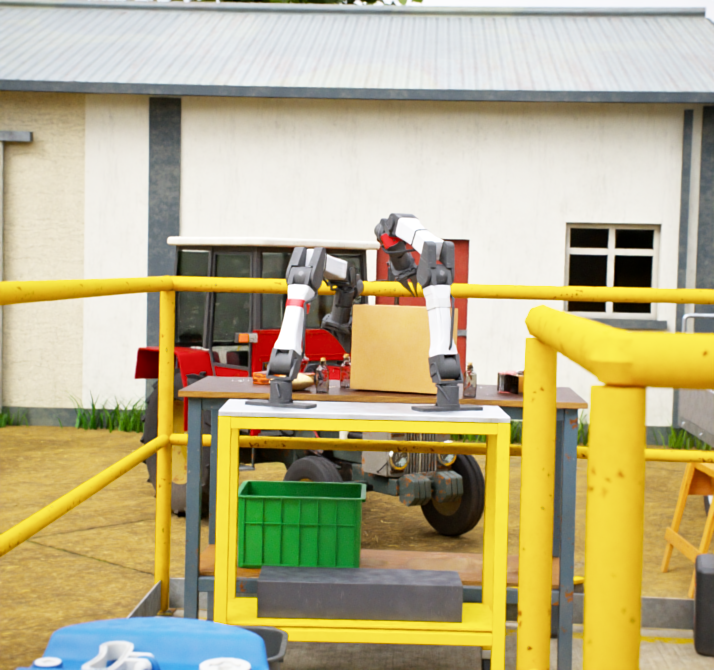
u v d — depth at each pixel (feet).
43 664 5.967
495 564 11.924
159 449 14.449
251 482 14.316
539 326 5.757
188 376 31.081
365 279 31.942
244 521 13.431
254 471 38.653
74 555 27.307
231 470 12.752
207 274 31.680
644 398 3.844
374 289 14.693
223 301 31.192
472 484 29.267
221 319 31.239
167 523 14.973
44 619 22.494
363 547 28.633
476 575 13.421
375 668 13.186
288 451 31.073
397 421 11.865
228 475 11.878
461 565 13.848
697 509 34.432
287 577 12.271
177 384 31.344
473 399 12.867
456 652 13.801
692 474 26.997
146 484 36.028
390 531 30.421
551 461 6.508
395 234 12.977
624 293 14.548
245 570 13.387
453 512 29.934
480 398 12.962
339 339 13.667
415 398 12.897
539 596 6.520
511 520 32.147
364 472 28.661
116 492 34.709
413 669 13.187
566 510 12.951
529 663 6.540
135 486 35.678
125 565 26.495
